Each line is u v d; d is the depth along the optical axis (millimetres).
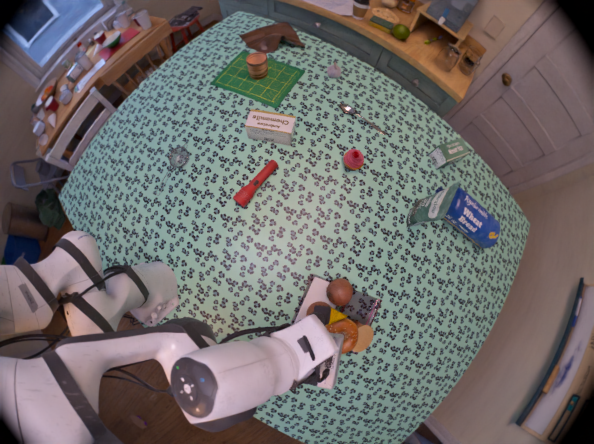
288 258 674
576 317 321
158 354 259
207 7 1602
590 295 295
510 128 886
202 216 691
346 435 578
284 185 706
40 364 92
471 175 721
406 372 617
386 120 746
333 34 838
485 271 666
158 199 699
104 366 170
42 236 1379
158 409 1251
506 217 698
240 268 669
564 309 425
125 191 703
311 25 853
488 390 584
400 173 716
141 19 797
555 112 504
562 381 238
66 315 271
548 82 431
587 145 391
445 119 1283
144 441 1166
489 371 667
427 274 667
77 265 293
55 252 270
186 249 676
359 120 743
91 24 827
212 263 670
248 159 718
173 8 1326
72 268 280
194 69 783
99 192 703
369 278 666
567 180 647
